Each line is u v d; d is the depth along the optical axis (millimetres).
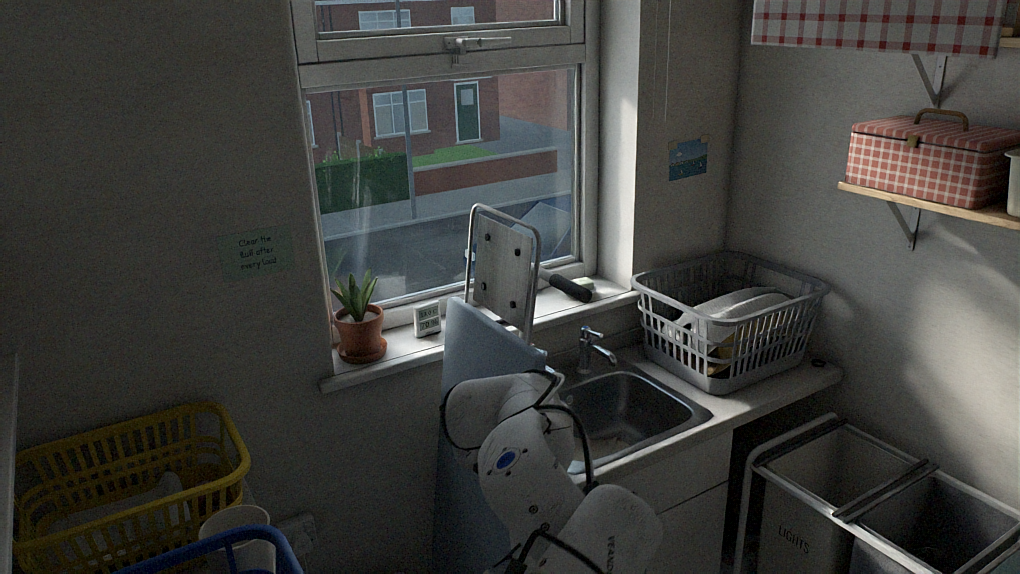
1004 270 1602
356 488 1852
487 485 664
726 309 1953
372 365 1762
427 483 1968
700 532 1922
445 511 1811
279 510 1754
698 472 1834
